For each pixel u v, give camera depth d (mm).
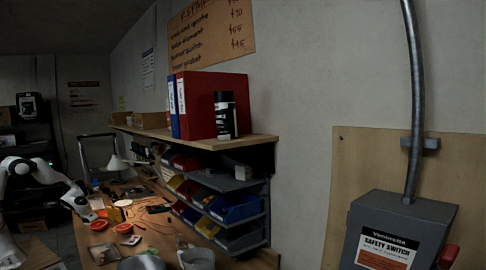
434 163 460
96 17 1712
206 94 818
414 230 396
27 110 2244
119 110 2856
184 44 1273
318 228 773
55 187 2814
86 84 2946
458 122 424
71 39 2176
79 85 2892
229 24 944
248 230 1055
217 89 843
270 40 799
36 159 987
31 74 2496
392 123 544
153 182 2064
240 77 899
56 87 2705
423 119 424
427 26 425
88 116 3021
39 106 2346
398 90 517
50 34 1907
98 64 2998
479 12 333
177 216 1243
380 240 454
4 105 2348
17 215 2494
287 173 851
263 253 986
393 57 506
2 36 1669
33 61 2481
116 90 2873
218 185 867
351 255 515
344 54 605
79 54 2820
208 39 1082
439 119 455
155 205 1619
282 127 834
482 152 379
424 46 444
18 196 2512
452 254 299
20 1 1151
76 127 2940
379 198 513
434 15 405
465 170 408
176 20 1315
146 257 896
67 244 2166
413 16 384
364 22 536
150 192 1923
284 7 718
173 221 1429
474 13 341
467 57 381
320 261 779
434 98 455
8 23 1436
